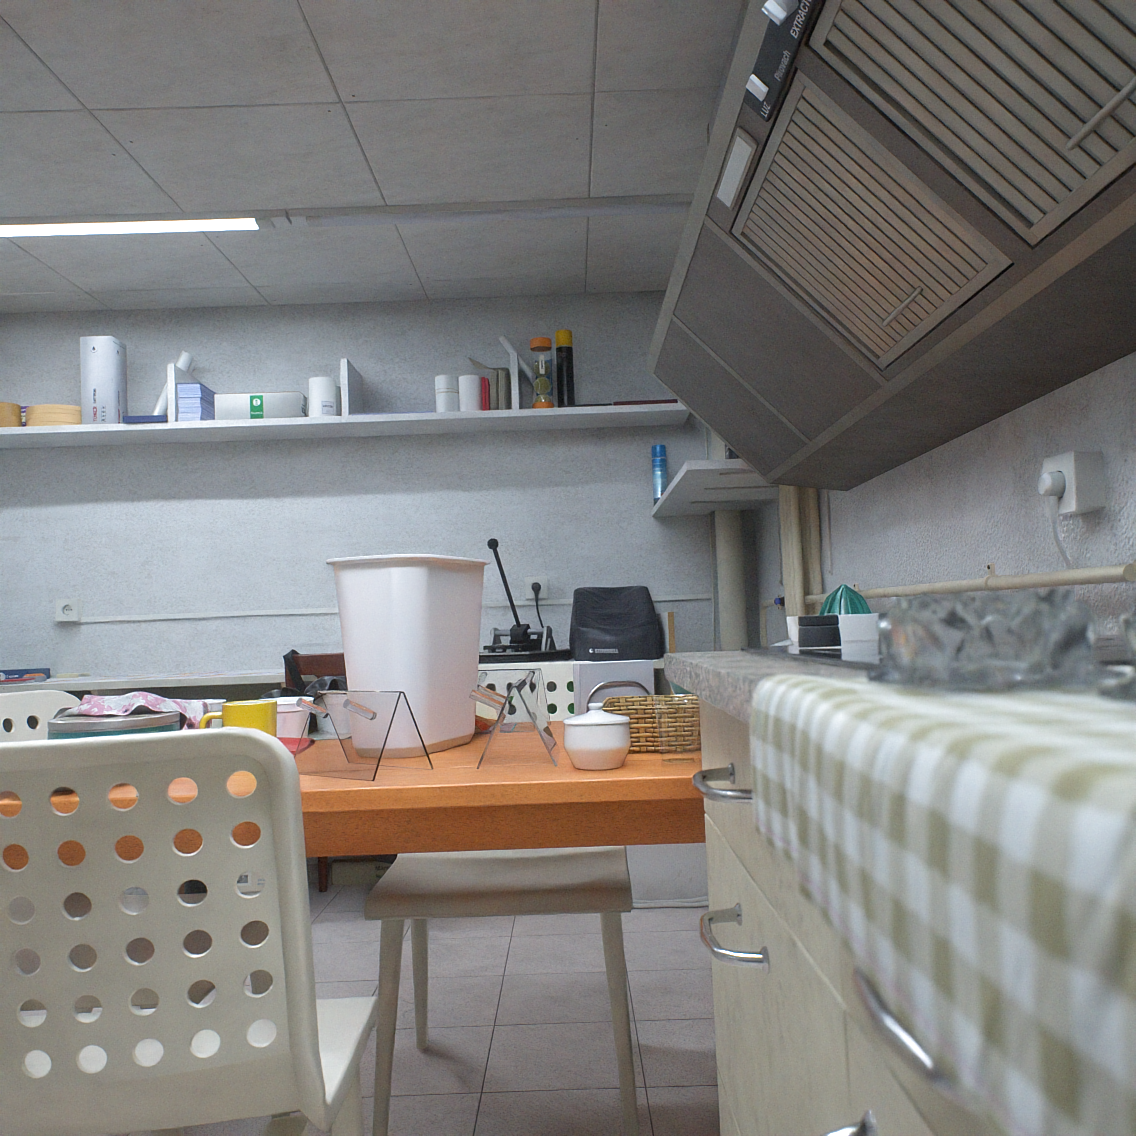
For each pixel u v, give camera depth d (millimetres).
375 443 3863
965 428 1762
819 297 1524
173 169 2759
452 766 1430
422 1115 1936
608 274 3685
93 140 2592
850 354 1582
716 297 1825
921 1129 456
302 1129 1012
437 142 2651
